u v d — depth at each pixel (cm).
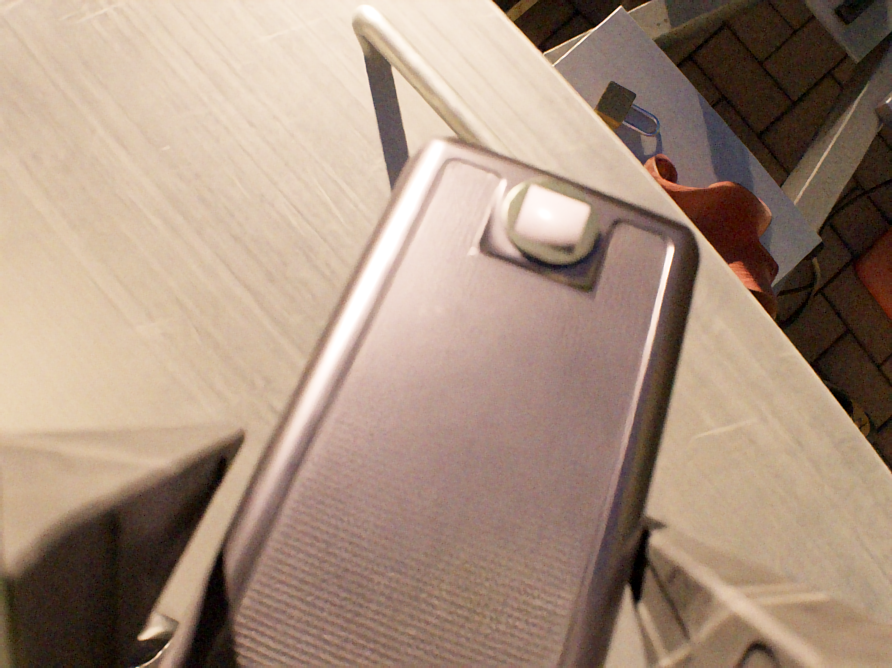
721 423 25.2
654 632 7.8
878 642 5.4
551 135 24.7
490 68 24.7
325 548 7.6
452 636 7.3
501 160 10.4
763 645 5.6
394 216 9.7
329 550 7.6
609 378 8.9
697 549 8.1
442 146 10.3
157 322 25.9
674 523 25.6
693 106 67.4
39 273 26.0
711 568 7.2
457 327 9.0
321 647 7.1
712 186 66.0
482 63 24.7
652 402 8.8
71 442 6.4
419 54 21.0
